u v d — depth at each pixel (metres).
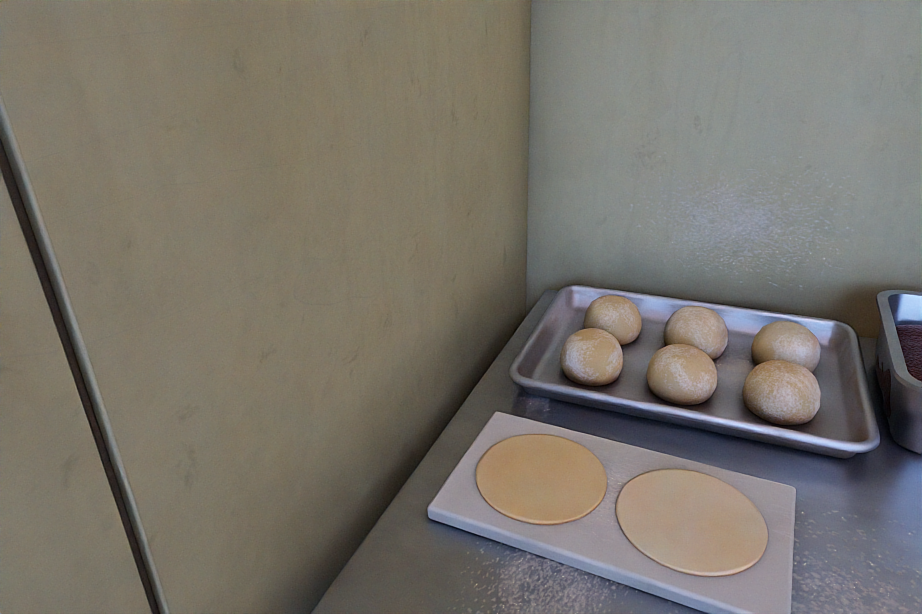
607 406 0.576
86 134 0.259
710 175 0.697
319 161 0.398
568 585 0.422
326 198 0.411
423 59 0.497
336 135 0.410
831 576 0.424
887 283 0.675
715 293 0.748
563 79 0.715
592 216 0.767
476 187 0.632
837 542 0.448
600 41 0.684
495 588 0.421
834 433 0.544
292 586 0.445
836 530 0.457
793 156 0.659
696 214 0.720
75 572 0.288
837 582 0.420
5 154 0.240
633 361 0.648
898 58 0.595
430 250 0.560
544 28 0.701
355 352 0.472
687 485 0.478
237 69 0.326
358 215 0.447
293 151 0.375
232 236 0.341
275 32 0.347
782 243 0.698
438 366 0.615
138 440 0.306
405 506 0.487
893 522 0.463
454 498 0.476
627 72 0.687
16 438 0.254
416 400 0.582
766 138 0.662
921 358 0.557
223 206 0.332
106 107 0.265
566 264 0.805
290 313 0.395
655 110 0.691
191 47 0.299
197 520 0.350
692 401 0.575
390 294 0.507
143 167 0.285
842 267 0.685
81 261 0.266
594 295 0.746
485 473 0.495
